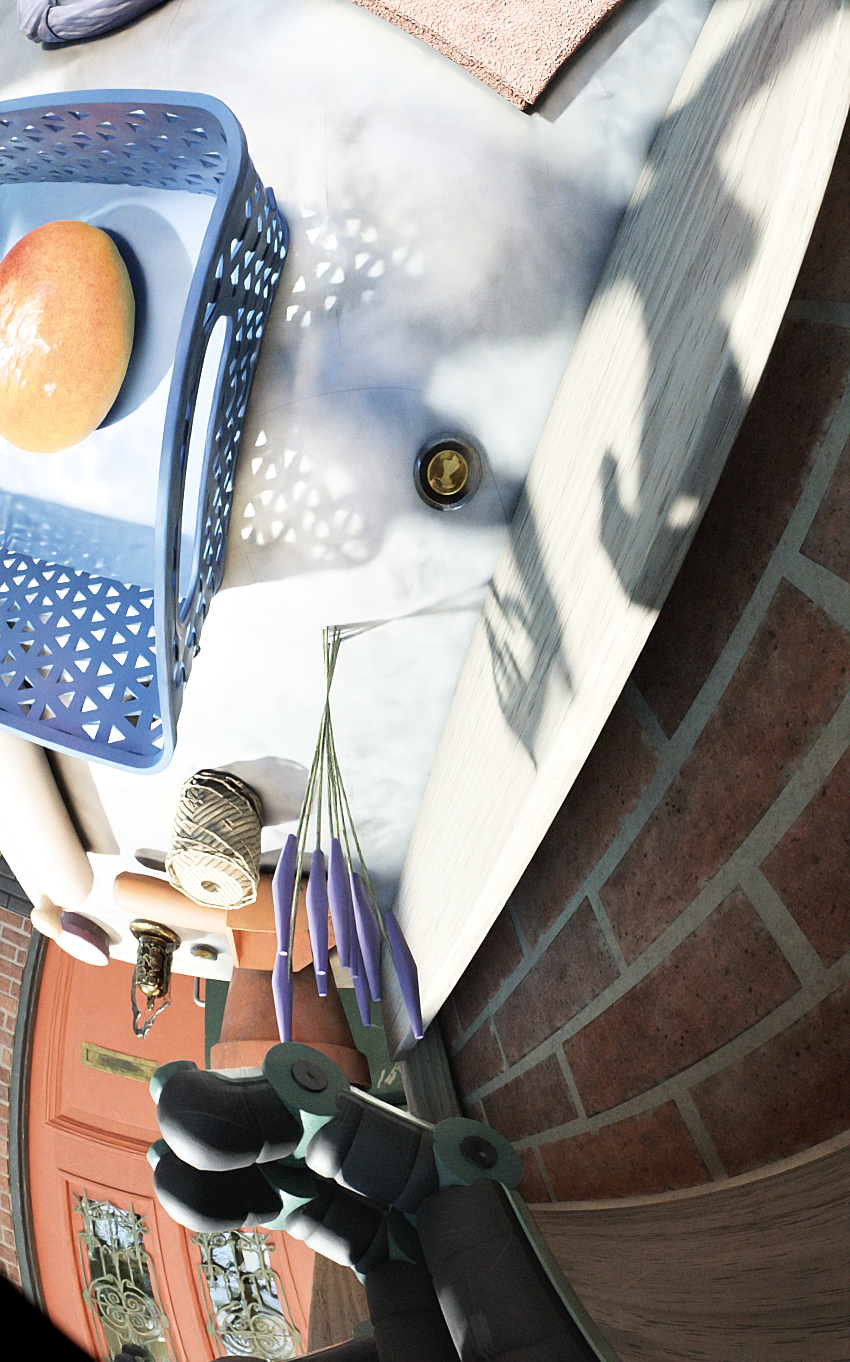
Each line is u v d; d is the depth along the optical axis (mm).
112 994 836
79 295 88
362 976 125
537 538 226
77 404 109
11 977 511
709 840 195
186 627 138
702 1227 81
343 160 142
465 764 268
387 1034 393
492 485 247
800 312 183
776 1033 135
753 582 200
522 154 166
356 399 200
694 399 138
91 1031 667
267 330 168
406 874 364
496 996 351
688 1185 131
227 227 73
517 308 206
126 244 112
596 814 275
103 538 167
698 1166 133
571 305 213
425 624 273
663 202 163
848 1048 104
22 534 139
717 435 139
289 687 258
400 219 166
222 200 66
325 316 176
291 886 125
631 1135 176
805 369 179
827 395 168
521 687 217
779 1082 122
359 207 156
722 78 127
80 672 131
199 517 140
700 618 227
